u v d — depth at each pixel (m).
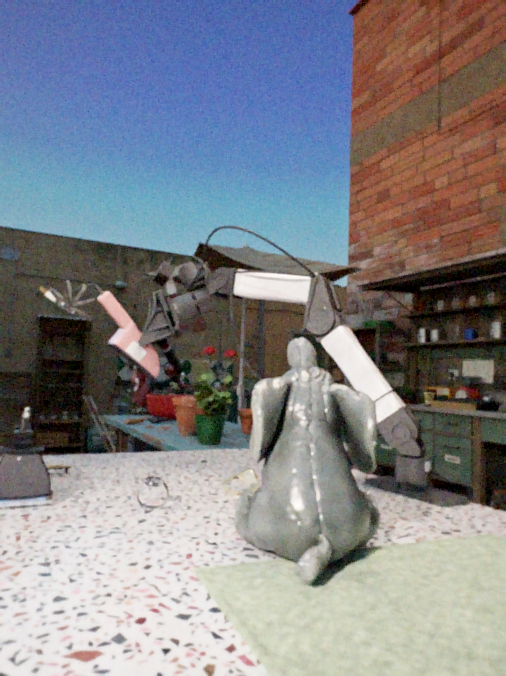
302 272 4.597
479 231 4.048
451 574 0.525
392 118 5.064
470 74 4.234
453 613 0.435
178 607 0.436
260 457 0.569
